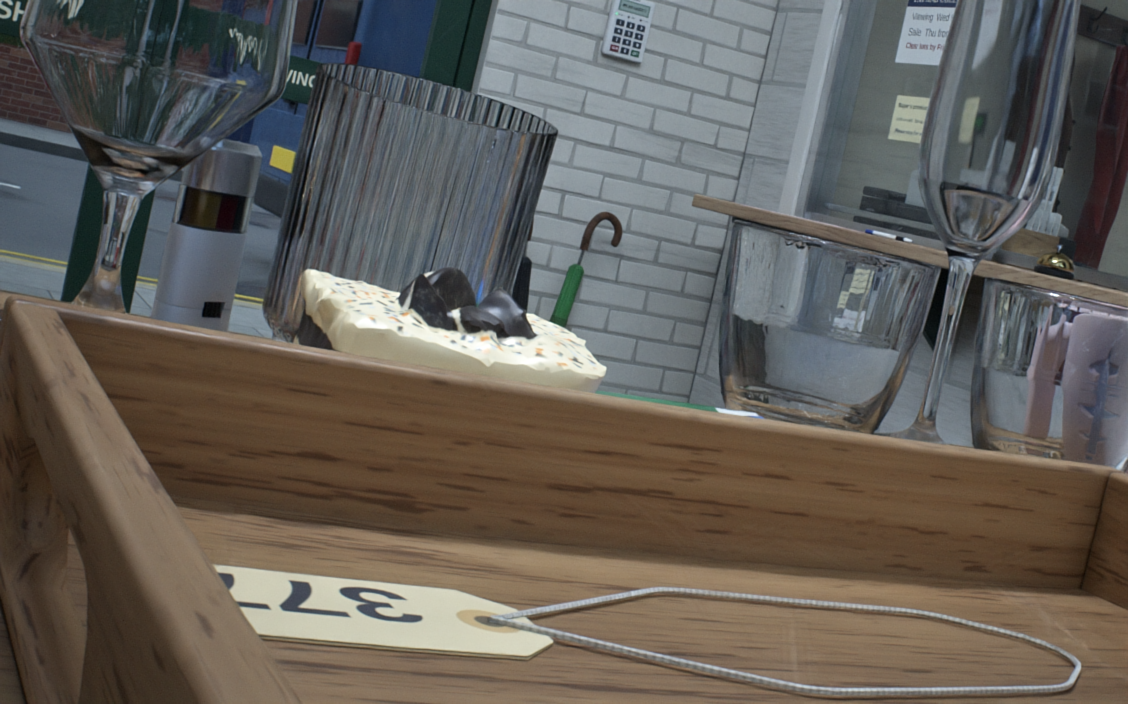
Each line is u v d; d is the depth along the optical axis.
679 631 0.311
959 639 0.353
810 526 0.395
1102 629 0.392
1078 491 0.436
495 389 0.352
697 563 0.374
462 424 0.349
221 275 0.548
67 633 0.226
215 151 0.537
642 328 4.826
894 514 0.407
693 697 0.271
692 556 0.380
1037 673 0.336
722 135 4.895
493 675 0.258
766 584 0.368
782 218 4.132
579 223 4.702
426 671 0.252
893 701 0.293
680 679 0.280
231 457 0.325
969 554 0.420
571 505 0.363
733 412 0.582
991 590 0.414
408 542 0.331
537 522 0.360
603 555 0.361
